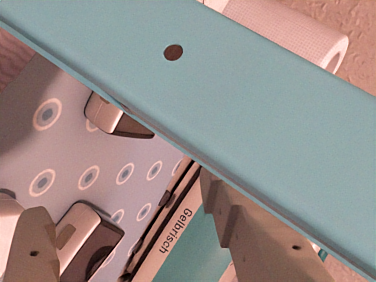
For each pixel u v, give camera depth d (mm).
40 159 251
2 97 208
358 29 593
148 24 87
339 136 73
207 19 85
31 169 250
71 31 90
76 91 246
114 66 85
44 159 254
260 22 310
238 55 82
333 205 70
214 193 121
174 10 87
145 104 82
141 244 484
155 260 478
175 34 85
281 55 80
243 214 109
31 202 265
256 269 101
